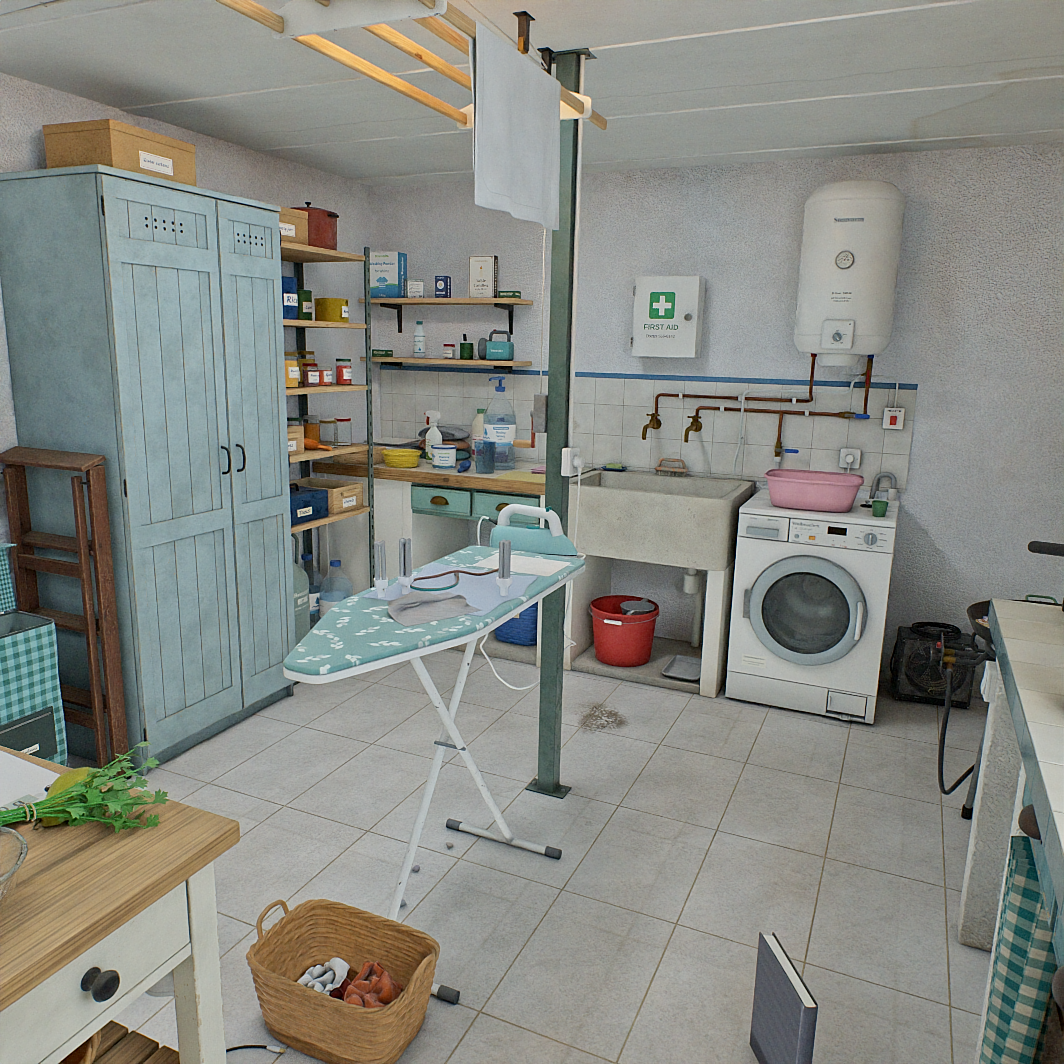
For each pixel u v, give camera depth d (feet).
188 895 3.672
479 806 9.269
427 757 10.343
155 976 3.551
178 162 9.608
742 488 12.548
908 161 11.658
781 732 11.235
